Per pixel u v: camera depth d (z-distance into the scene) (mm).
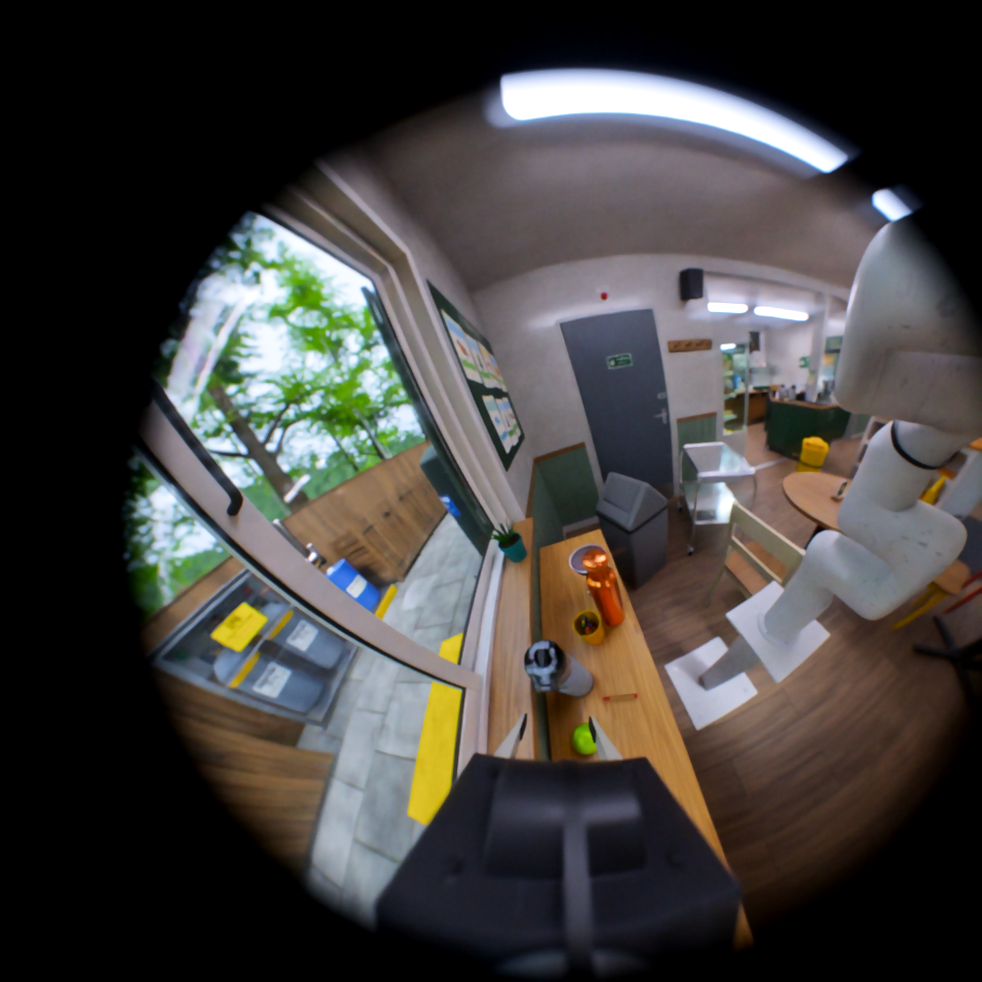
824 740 383
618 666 467
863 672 469
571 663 331
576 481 2003
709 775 502
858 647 561
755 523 626
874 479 119
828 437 1773
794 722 510
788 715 546
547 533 1325
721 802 396
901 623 444
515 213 401
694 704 782
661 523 1283
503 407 1089
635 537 1186
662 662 1035
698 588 1342
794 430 1980
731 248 689
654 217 503
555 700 429
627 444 1856
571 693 366
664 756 270
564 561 846
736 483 2168
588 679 404
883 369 59
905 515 93
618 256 860
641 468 2029
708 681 773
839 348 1447
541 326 1154
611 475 1282
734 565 921
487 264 687
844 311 1224
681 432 1839
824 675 580
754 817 299
